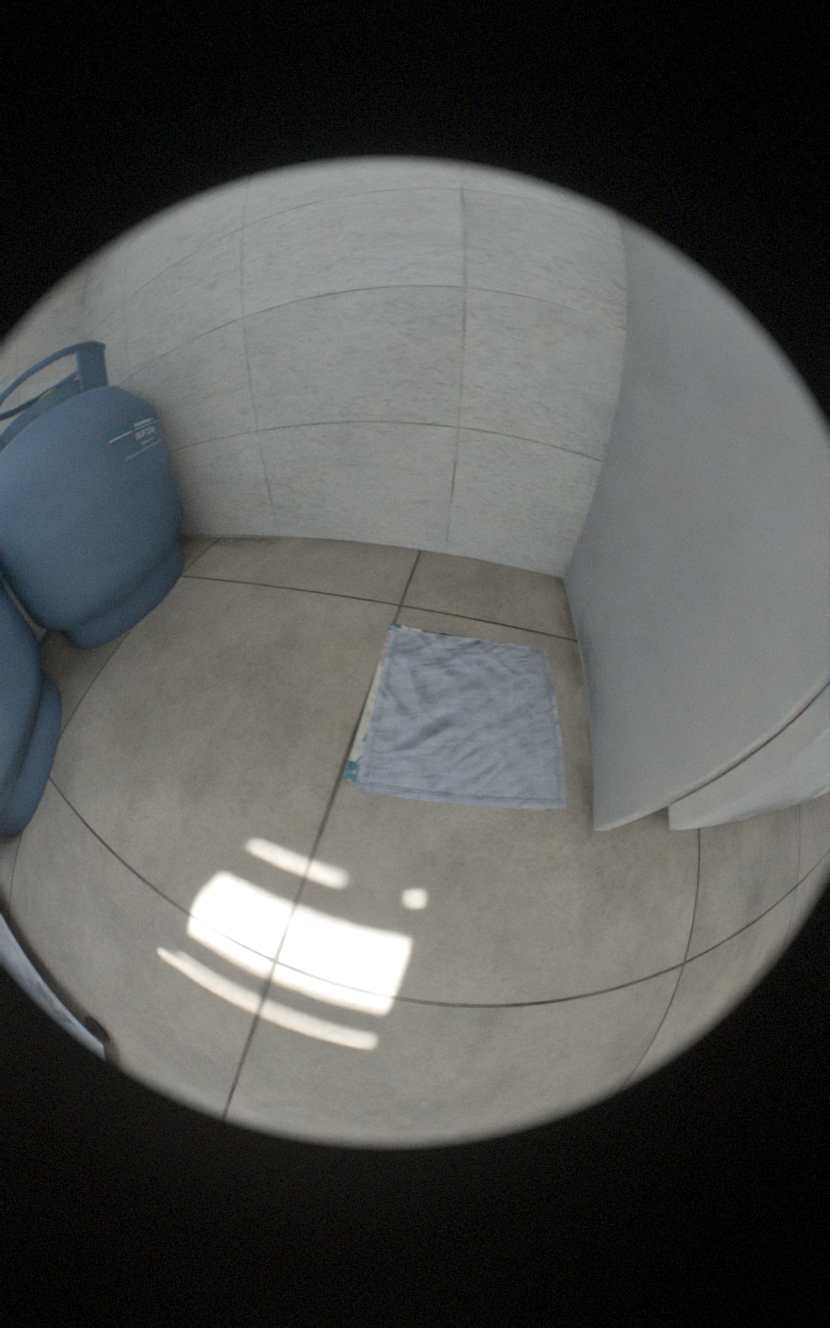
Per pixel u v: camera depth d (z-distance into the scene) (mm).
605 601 283
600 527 302
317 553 475
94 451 191
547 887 180
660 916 130
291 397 320
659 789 140
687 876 146
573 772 245
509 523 400
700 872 143
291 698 303
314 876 196
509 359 227
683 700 140
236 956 140
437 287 170
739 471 72
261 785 244
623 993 85
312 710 295
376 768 255
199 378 292
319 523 483
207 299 174
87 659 337
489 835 216
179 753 257
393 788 243
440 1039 95
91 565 259
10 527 138
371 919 174
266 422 355
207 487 462
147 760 248
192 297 163
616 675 241
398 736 275
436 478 380
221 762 255
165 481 340
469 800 234
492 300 169
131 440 238
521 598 402
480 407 288
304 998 122
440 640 349
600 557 302
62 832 169
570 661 330
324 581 425
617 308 110
